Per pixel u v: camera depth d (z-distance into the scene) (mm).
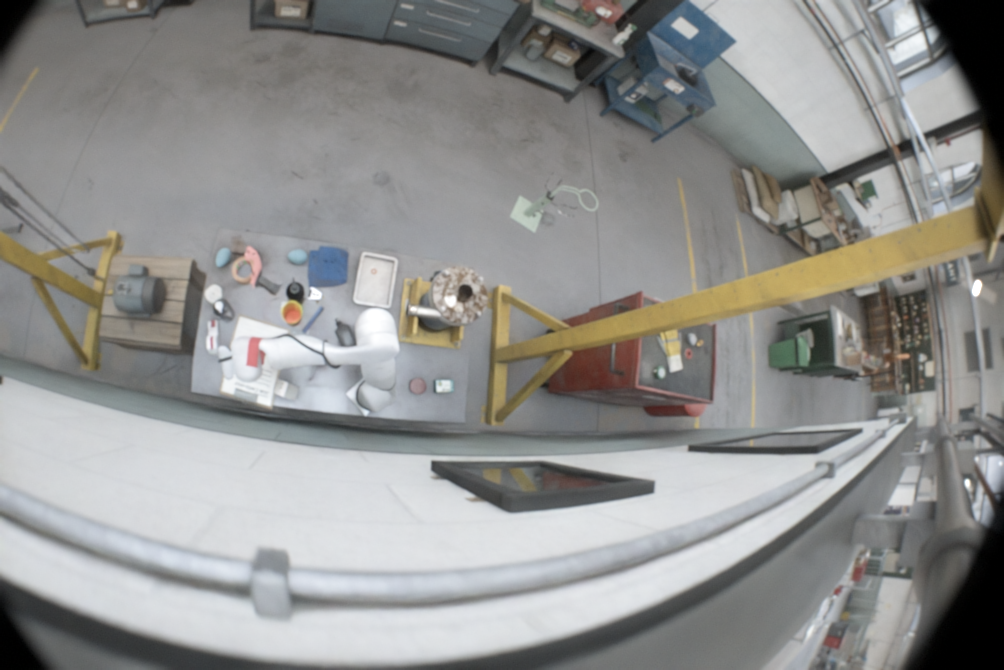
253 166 2051
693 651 166
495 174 2685
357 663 125
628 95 2896
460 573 217
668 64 2799
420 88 2579
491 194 2643
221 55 1998
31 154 1256
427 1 2058
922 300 6019
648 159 3418
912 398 6123
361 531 353
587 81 2805
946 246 338
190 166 1877
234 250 1412
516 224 2678
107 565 127
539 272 2685
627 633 157
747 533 305
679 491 574
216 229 1923
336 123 2297
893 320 6258
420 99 2563
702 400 1916
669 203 3413
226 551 225
